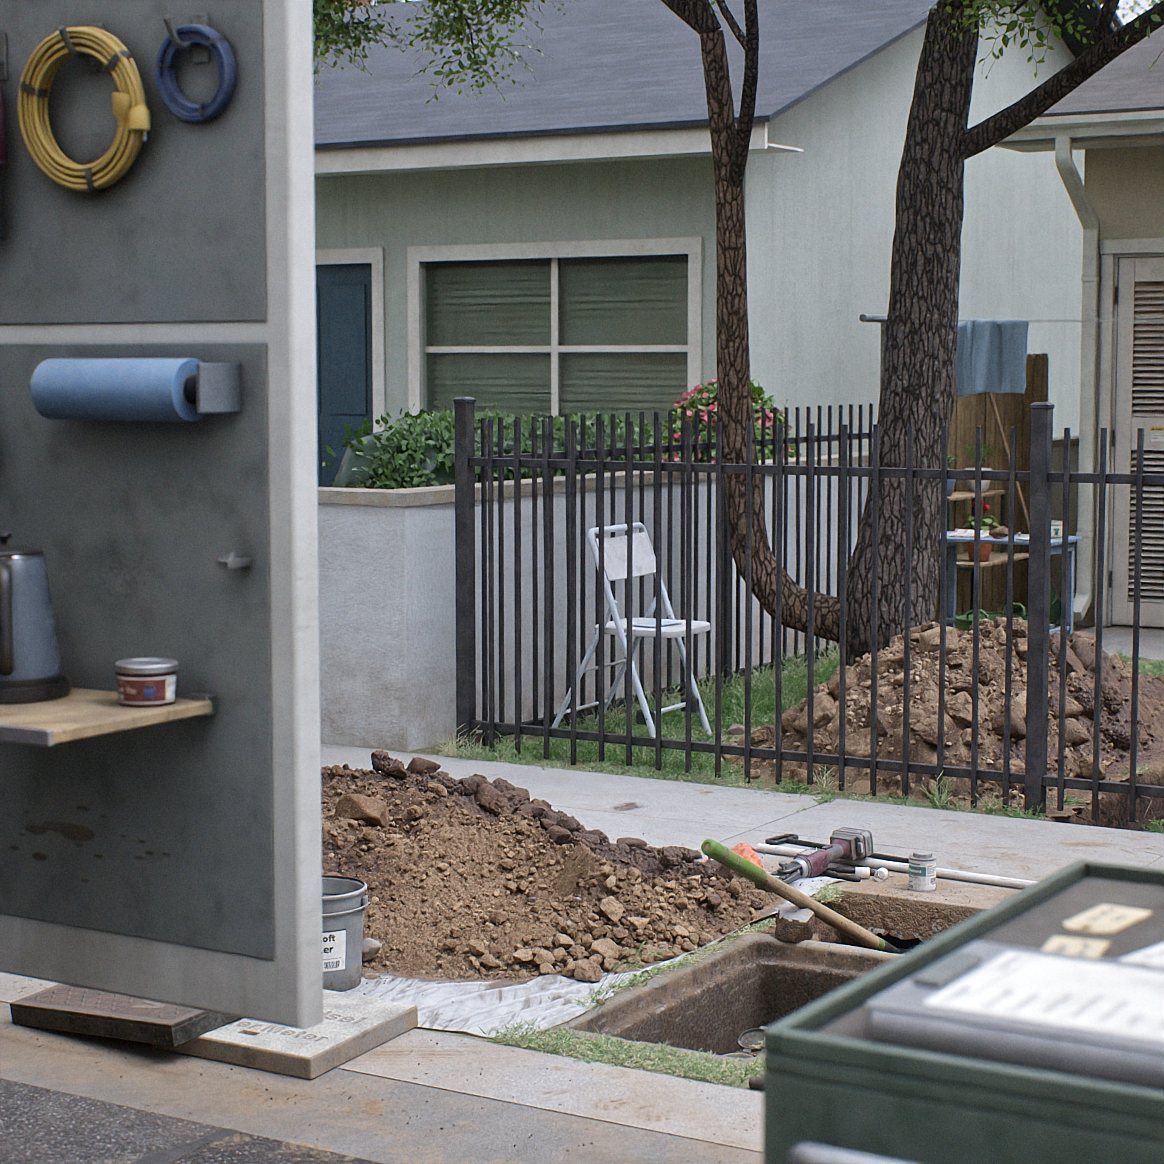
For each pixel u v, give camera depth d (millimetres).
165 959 3482
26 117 3437
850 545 11477
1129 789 7321
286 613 3307
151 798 3466
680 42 16338
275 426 3291
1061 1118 1788
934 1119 1844
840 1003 2019
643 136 14127
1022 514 13569
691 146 13960
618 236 14872
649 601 10280
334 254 16042
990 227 17886
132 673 3286
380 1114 4525
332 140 15377
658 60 15863
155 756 3455
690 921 5912
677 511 10461
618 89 15181
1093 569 12768
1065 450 7342
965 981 1998
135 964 3515
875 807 7564
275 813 3347
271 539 3311
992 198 17893
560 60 16558
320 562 8890
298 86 3247
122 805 3498
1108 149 12538
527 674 9443
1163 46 13440
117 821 3506
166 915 3468
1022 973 2024
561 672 9670
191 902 3440
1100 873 2556
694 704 9014
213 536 3362
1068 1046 1841
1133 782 7311
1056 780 7462
